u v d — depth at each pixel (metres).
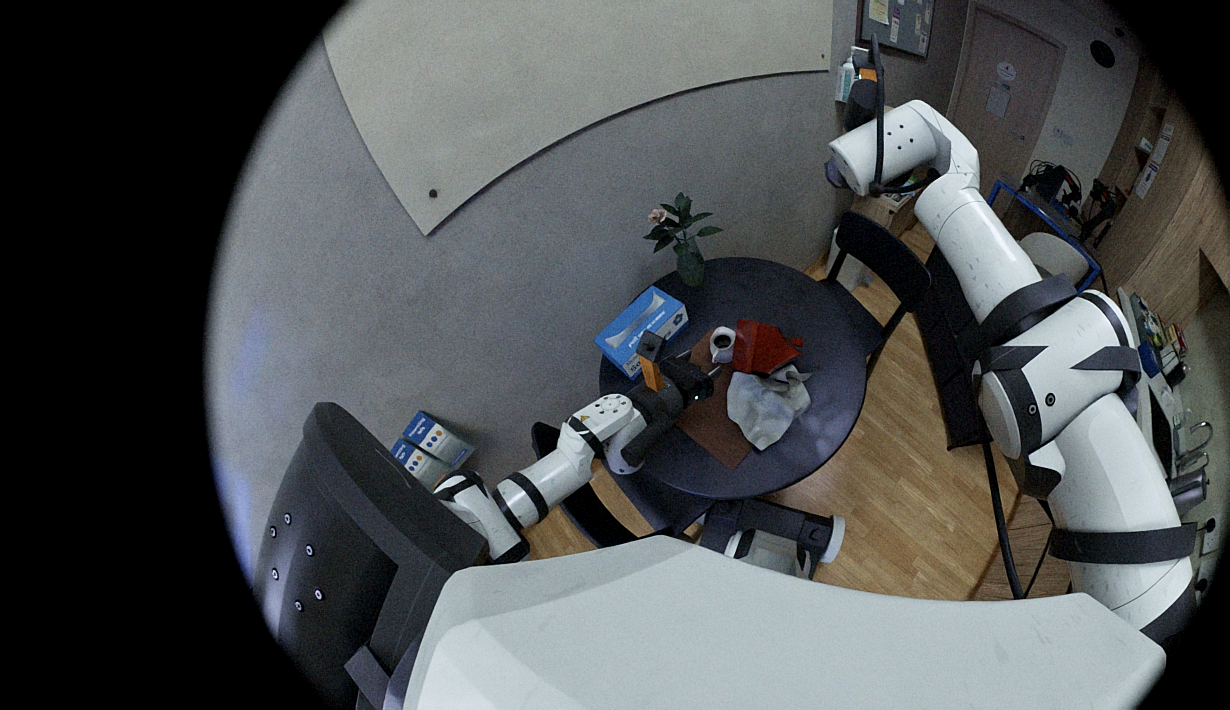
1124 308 0.599
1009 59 0.929
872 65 0.220
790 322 0.785
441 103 0.209
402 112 0.159
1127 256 0.588
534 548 1.157
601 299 0.814
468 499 0.240
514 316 0.621
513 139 0.366
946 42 1.015
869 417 1.393
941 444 1.282
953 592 0.916
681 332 0.793
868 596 0.059
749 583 0.060
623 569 0.056
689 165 0.726
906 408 1.395
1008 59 0.937
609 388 0.727
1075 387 0.102
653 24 0.354
